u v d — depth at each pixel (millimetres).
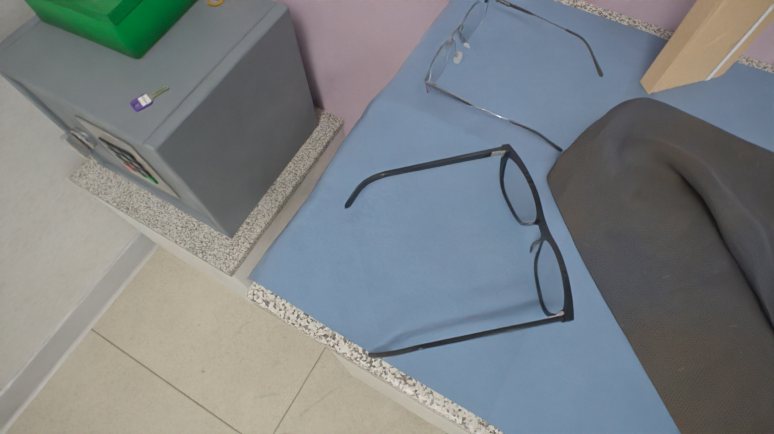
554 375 311
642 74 430
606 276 340
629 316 326
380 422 1068
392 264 350
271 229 885
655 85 407
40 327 1053
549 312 315
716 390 303
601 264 344
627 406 301
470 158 344
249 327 1176
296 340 1159
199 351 1152
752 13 350
